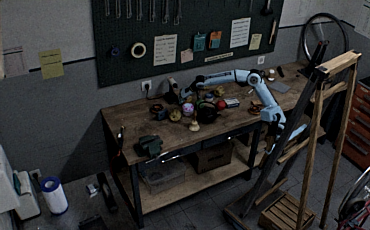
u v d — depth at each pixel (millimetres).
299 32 3438
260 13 2907
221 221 2761
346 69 2000
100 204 1676
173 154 2300
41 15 1765
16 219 1466
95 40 2068
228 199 2981
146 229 2548
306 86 1729
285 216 2525
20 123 2012
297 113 1836
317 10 3429
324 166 3577
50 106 2108
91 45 2090
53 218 1531
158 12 2268
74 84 2152
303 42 3423
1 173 1104
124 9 2087
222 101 2624
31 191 1437
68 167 2467
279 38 3289
